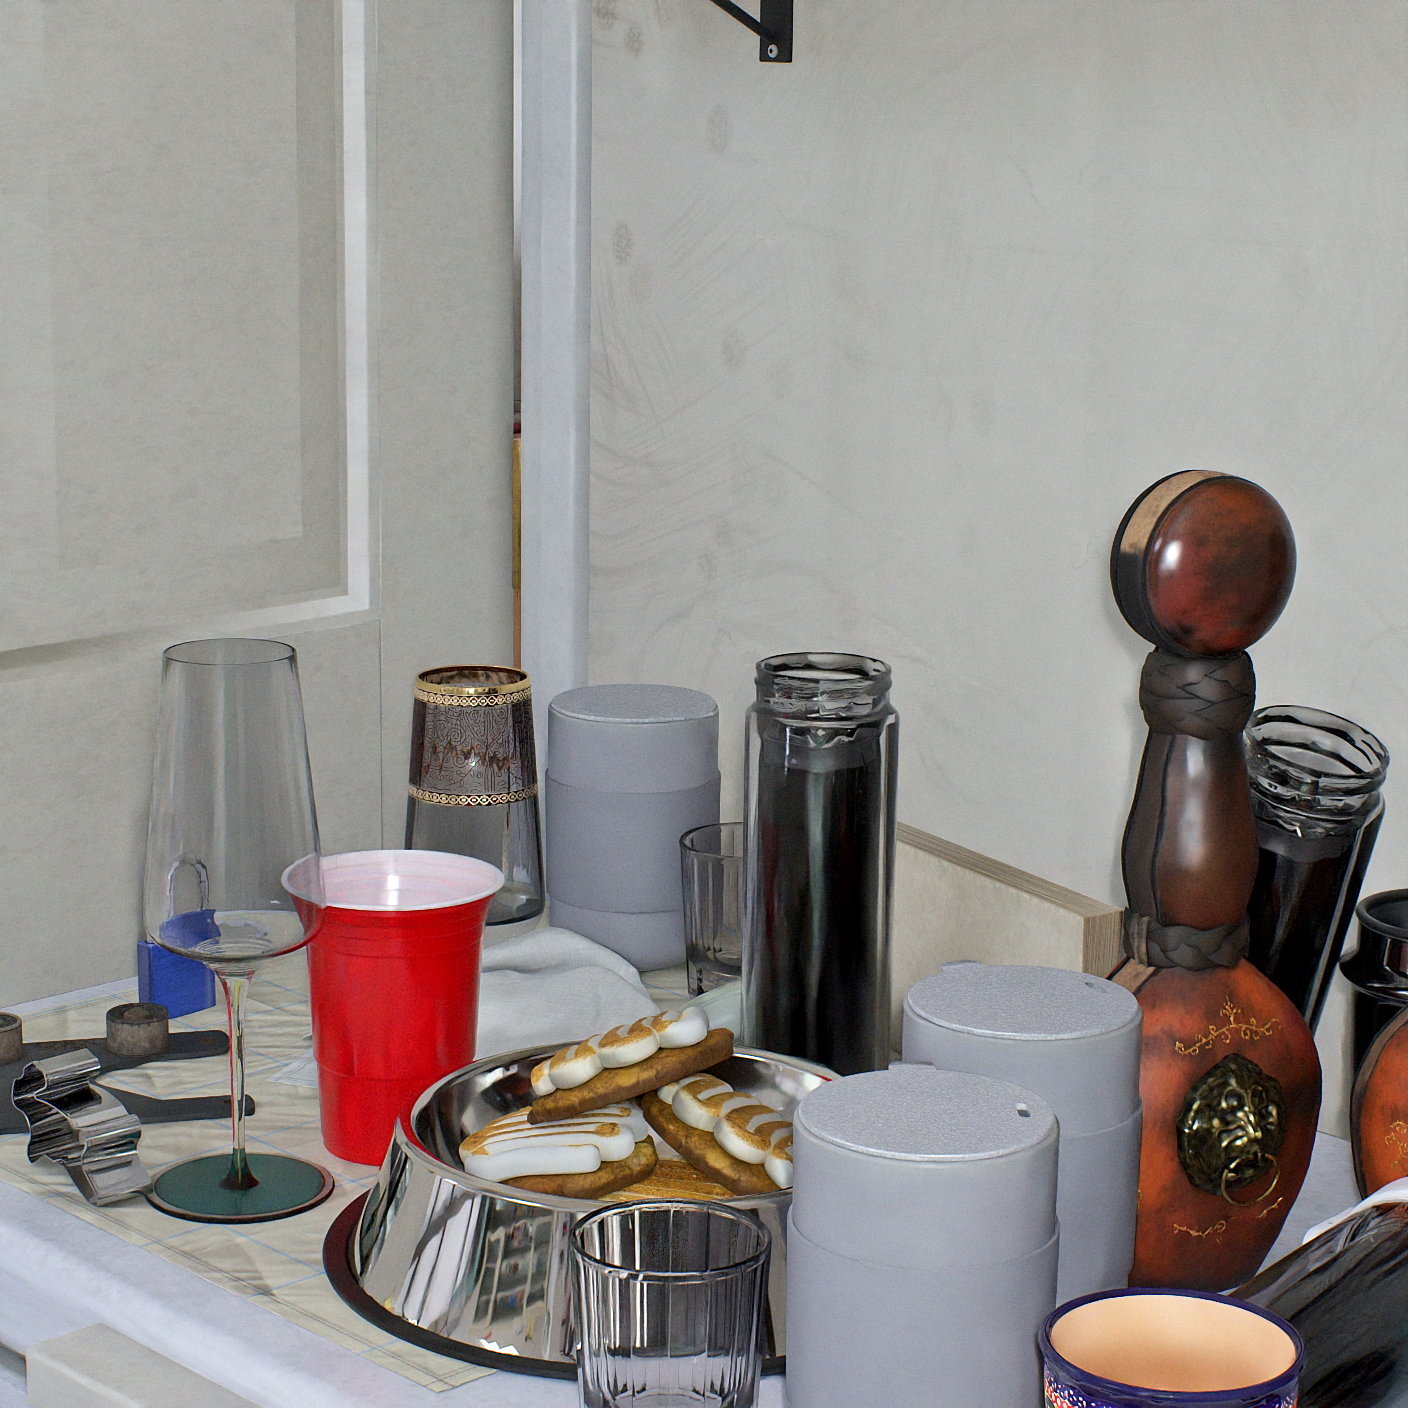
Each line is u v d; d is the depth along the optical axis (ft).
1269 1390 3.142
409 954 4.509
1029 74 5.313
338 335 6.034
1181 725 4.062
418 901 4.752
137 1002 5.326
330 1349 4.004
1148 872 4.105
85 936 5.785
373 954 4.506
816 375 5.754
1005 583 5.506
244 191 5.791
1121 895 5.420
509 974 5.456
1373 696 5.001
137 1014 5.046
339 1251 4.269
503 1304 3.982
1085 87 5.234
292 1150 4.667
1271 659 5.130
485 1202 4.017
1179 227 5.139
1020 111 5.337
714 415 5.954
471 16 6.092
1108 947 4.675
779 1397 3.886
